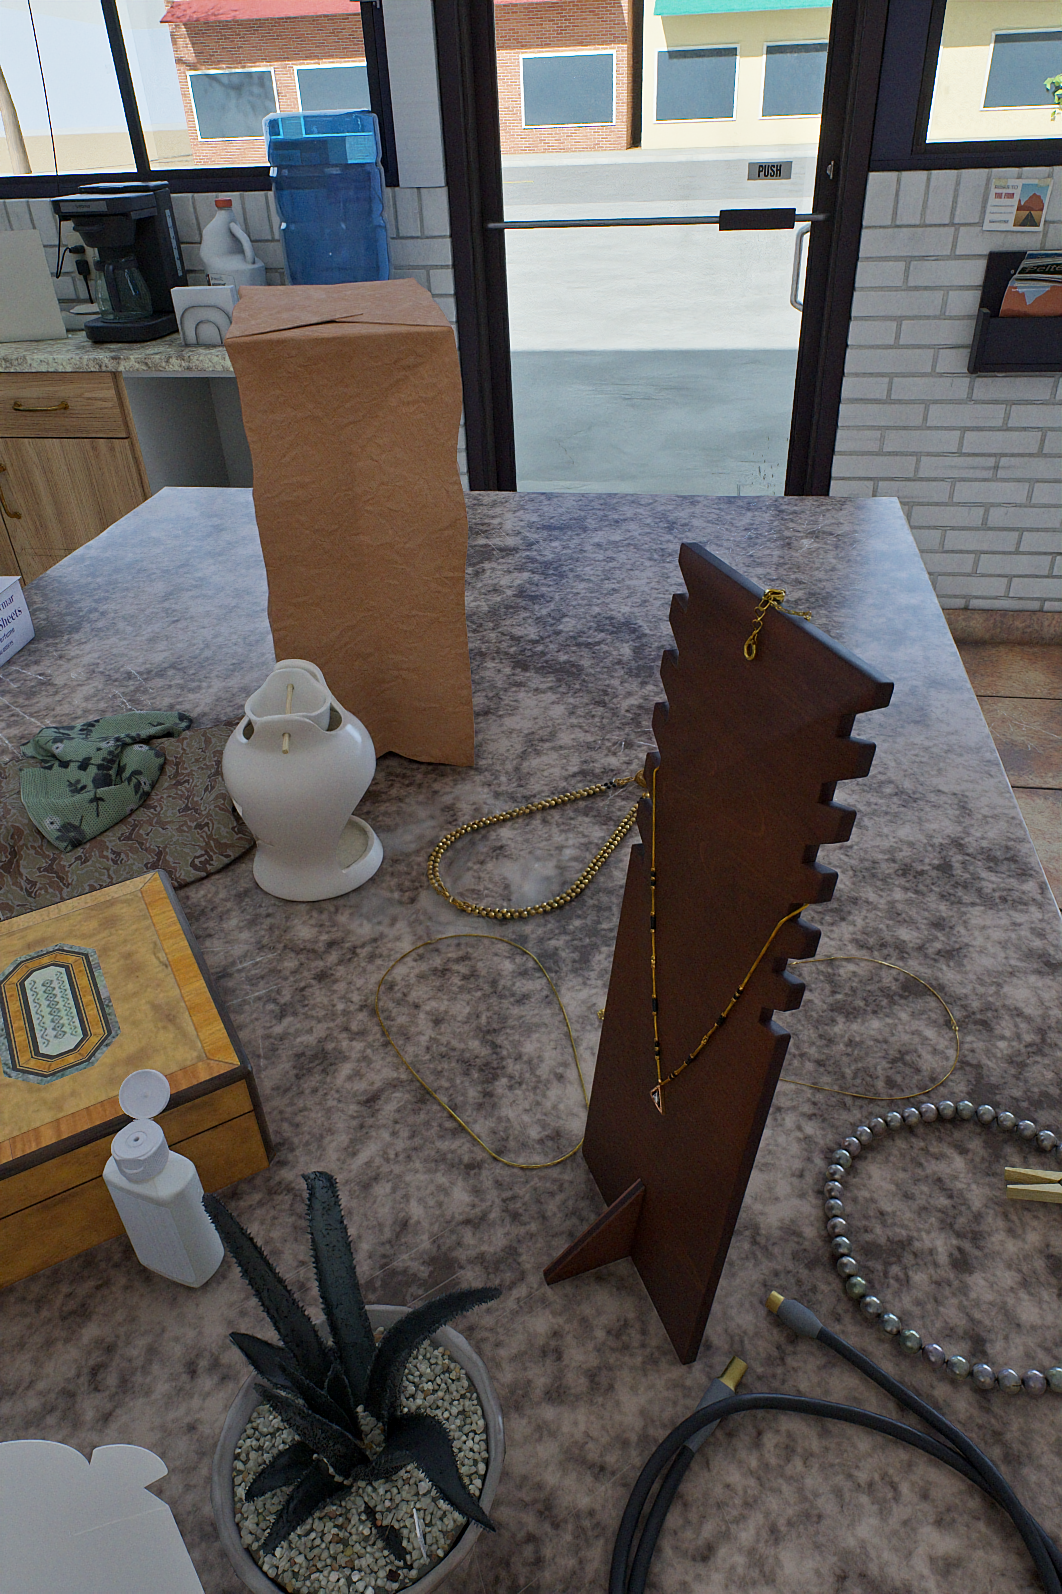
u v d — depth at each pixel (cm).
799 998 35.9
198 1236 49.8
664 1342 48.5
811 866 33.8
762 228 264.2
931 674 101.6
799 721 33.3
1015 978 67.1
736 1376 46.3
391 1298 50.7
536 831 82.4
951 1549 41.2
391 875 78.4
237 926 74.2
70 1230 52.3
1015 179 242.6
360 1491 36.2
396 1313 41.1
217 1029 55.5
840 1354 47.2
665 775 42.6
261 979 69.6
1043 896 73.7
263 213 272.7
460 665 85.2
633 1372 47.4
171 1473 44.6
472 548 134.6
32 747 95.1
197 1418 46.4
